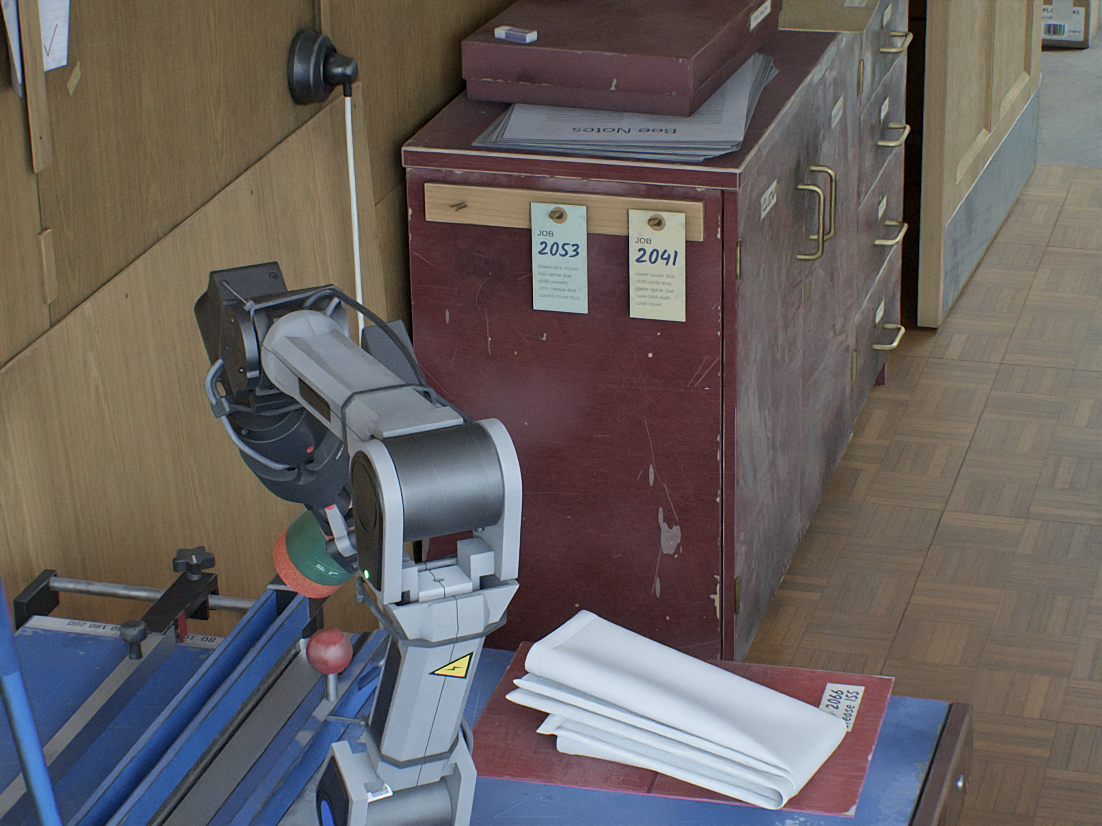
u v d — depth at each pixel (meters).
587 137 3.548
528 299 3.620
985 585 4.150
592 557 3.734
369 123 3.520
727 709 2.178
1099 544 4.269
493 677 2.324
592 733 2.164
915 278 5.347
